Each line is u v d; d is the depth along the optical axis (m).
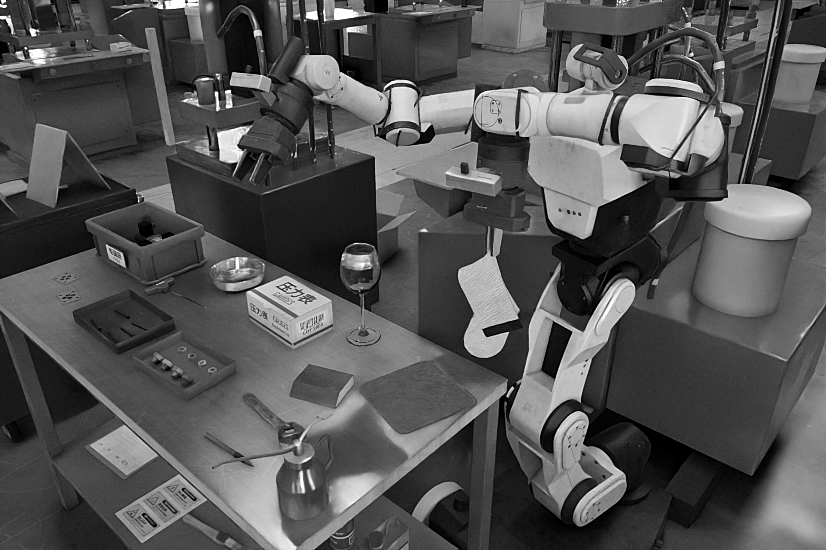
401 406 1.342
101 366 1.473
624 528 1.884
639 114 0.926
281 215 2.550
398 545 1.584
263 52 2.319
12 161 5.273
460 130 1.526
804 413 2.578
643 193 1.316
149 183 4.832
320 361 1.487
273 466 1.203
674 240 2.035
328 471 1.191
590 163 1.269
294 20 6.688
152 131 6.013
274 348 1.533
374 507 1.884
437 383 1.408
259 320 1.601
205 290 1.773
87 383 1.440
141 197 2.562
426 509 1.939
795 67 4.295
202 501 1.905
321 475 1.089
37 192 2.357
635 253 1.496
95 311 1.667
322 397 1.357
